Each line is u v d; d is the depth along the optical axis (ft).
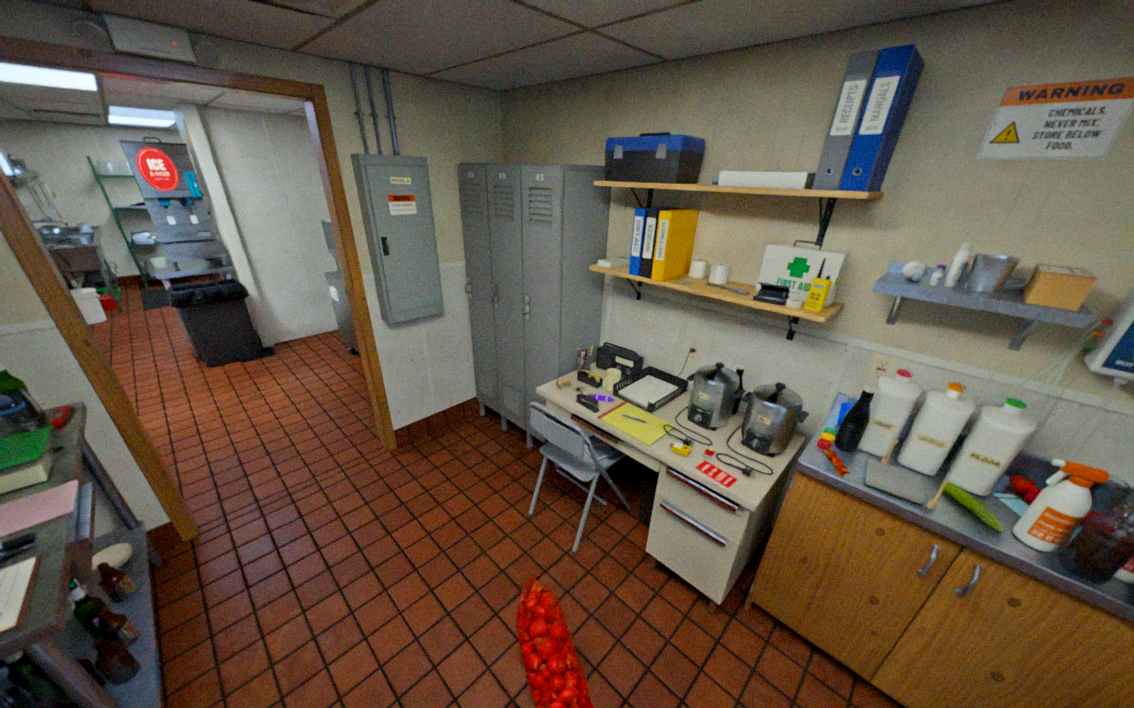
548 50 5.288
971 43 3.726
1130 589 3.189
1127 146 3.318
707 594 5.661
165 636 5.407
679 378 7.043
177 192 11.382
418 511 7.504
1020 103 3.629
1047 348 3.968
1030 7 3.444
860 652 4.801
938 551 3.905
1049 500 3.385
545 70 6.267
